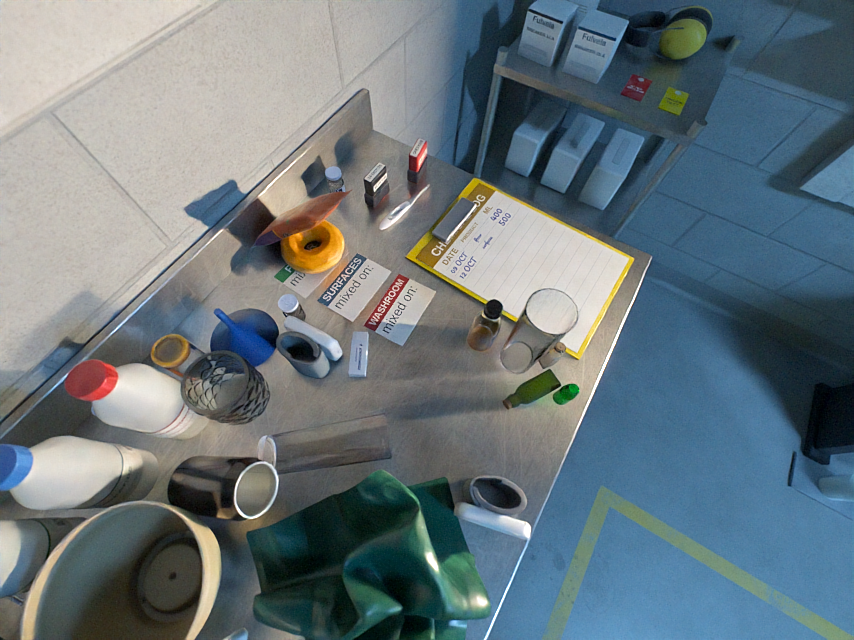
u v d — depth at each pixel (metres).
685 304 1.636
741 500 1.311
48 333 0.436
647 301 1.639
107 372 0.362
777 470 1.355
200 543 0.366
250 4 0.448
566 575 1.211
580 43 0.854
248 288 0.607
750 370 1.513
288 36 0.513
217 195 0.542
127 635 0.397
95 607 0.397
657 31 0.907
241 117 0.513
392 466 0.497
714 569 1.224
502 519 0.415
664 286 1.671
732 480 1.338
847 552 1.250
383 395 0.537
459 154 1.343
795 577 1.218
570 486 1.323
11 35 0.299
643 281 1.682
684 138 0.836
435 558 0.391
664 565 1.227
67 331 0.453
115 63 0.365
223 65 0.456
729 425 1.420
